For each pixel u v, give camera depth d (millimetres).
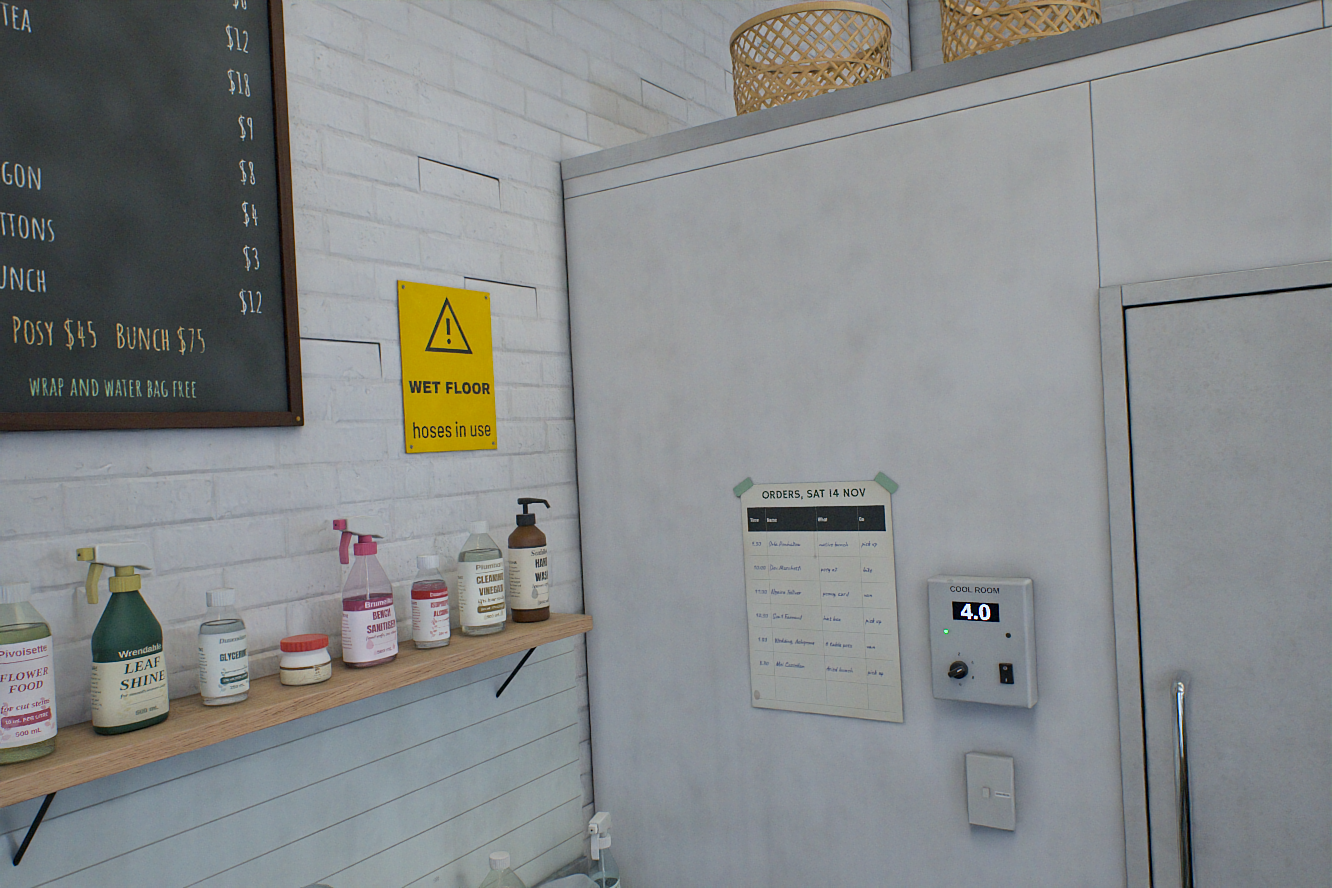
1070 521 1565
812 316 1796
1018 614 1563
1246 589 1427
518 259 1984
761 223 1847
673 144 1946
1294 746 1401
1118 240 1514
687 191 1934
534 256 2026
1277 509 1403
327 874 1541
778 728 1860
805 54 1946
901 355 1707
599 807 2099
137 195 1338
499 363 1926
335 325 1610
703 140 1908
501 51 1966
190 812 1362
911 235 1691
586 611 2102
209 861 1382
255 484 1478
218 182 1437
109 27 1316
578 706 2086
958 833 1678
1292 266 1382
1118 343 1507
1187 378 1460
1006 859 1635
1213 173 1442
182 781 1355
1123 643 1516
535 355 2018
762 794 1883
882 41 2008
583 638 2109
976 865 1663
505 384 1941
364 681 1421
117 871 1278
